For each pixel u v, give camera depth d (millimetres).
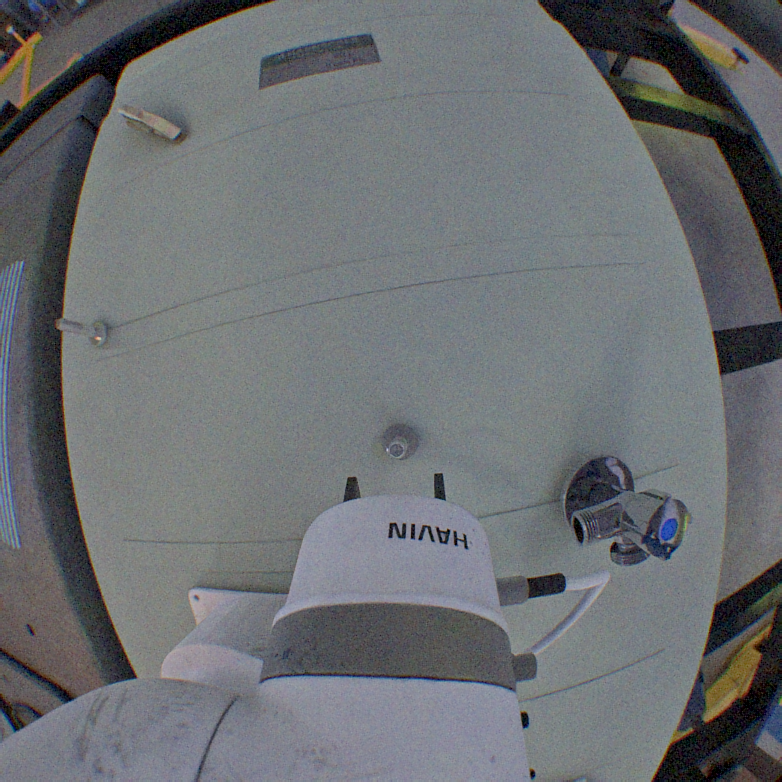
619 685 208
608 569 219
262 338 246
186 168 262
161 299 255
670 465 219
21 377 260
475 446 232
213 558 240
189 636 176
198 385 248
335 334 242
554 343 231
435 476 162
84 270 266
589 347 229
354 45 258
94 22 1122
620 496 170
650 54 384
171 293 254
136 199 265
